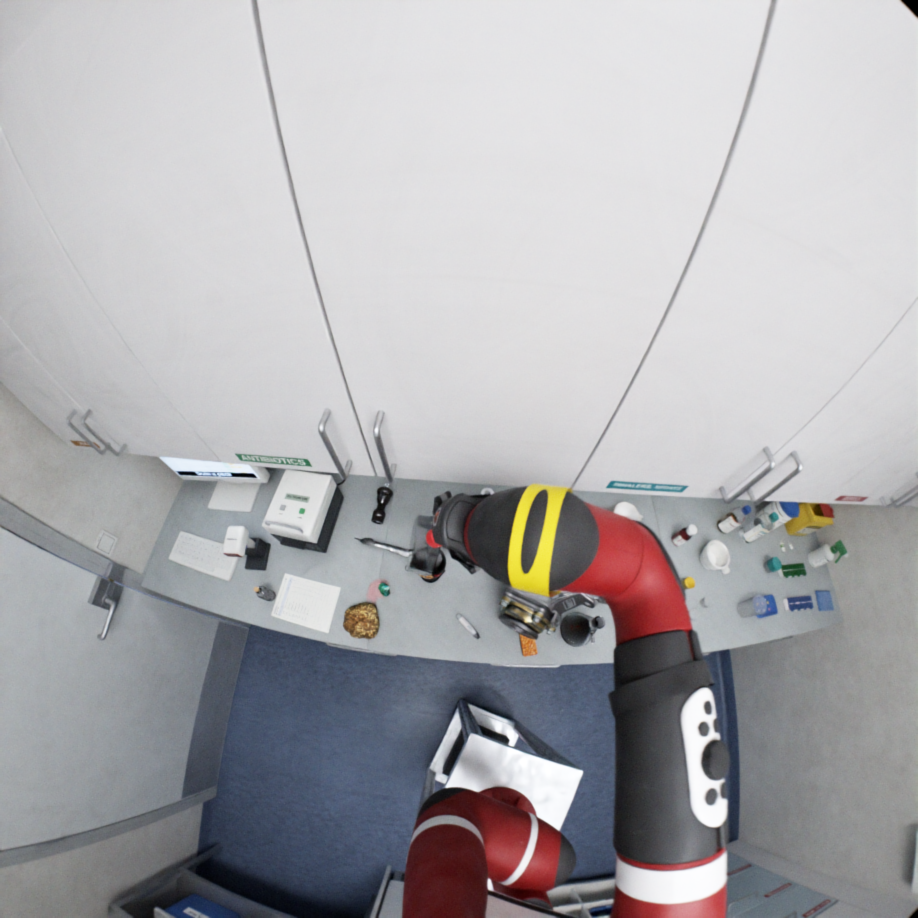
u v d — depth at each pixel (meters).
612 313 0.274
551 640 0.857
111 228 0.201
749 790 0.847
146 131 0.136
